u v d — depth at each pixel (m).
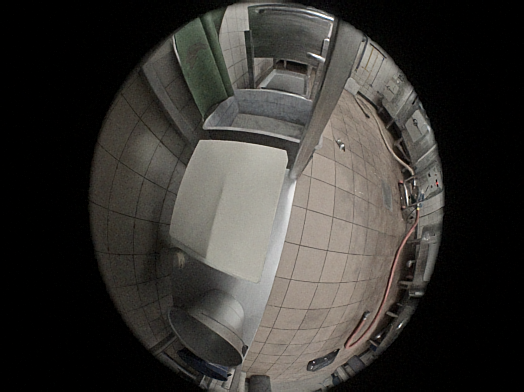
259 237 0.318
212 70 0.240
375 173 0.724
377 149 0.803
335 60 0.053
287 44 0.228
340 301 0.504
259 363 0.337
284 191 0.457
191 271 0.382
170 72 0.113
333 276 0.560
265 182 0.353
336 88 0.100
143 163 0.209
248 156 0.374
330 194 0.680
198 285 0.368
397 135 0.953
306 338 0.433
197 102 0.328
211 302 0.248
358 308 0.452
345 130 0.827
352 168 0.727
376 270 0.523
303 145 0.271
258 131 0.420
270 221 0.327
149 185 0.265
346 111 0.923
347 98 1.044
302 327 0.473
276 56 0.333
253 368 0.296
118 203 0.103
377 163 0.753
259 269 0.297
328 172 0.715
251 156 0.374
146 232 0.261
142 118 0.125
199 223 0.327
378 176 0.718
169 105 0.184
